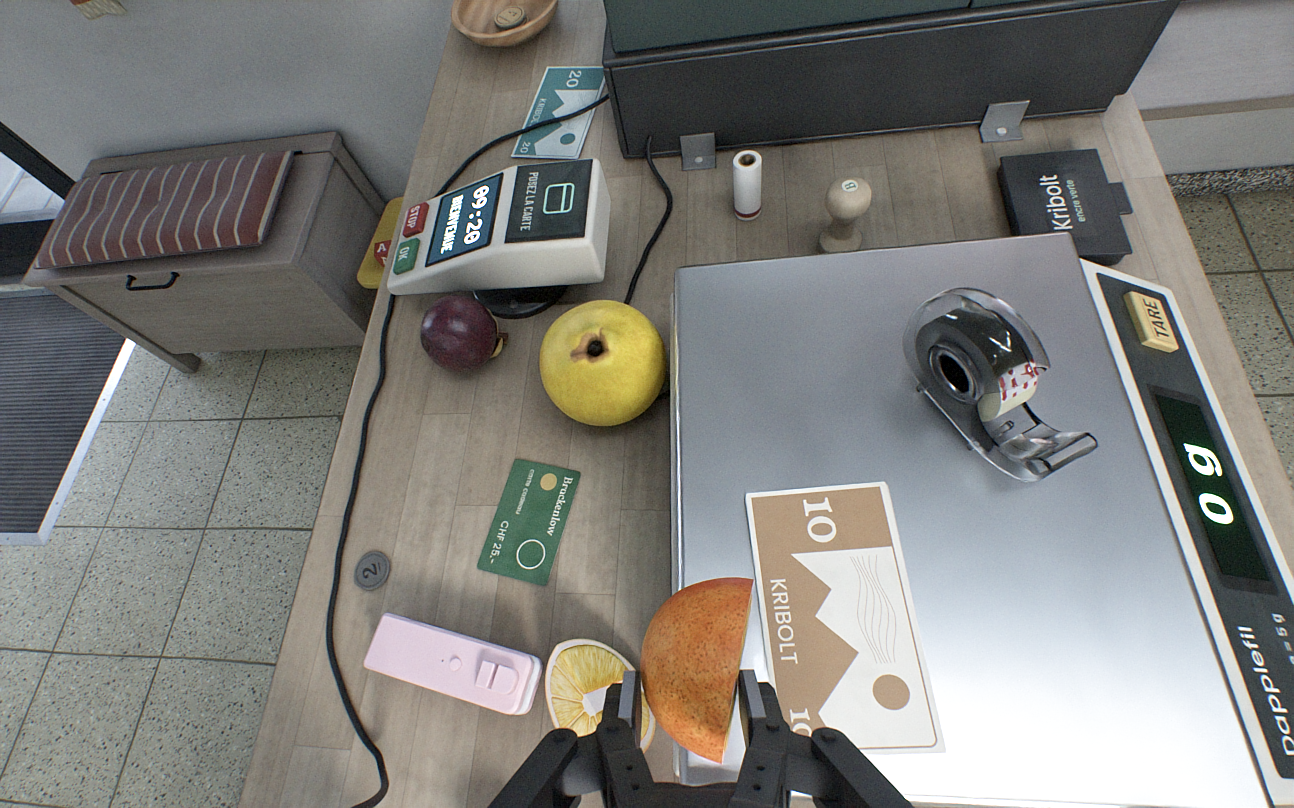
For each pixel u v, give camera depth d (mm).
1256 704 290
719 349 390
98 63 1378
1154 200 491
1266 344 1329
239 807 420
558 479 478
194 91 1427
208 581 1537
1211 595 311
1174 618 288
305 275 1377
